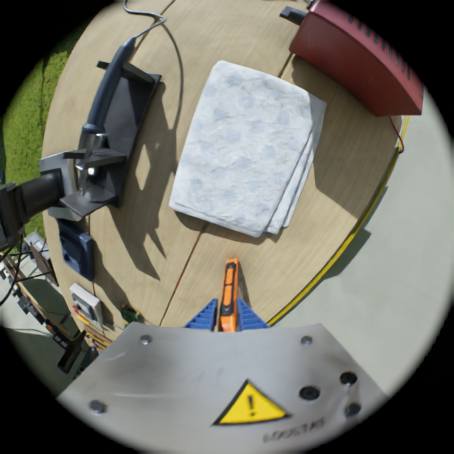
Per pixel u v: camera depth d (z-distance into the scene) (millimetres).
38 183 165
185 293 300
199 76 156
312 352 56
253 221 209
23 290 761
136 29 114
